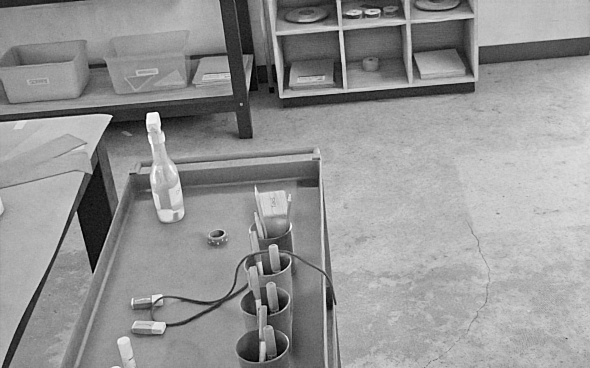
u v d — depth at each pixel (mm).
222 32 4590
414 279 3094
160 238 1933
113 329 1671
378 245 3297
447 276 3091
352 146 4001
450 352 2751
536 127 3988
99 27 4583
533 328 2811
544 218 3346
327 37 4579
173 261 1850
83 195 2334
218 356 1575
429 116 4188
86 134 2221
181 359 1578
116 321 1692
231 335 1622
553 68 4527
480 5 4508
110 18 4559
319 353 1556
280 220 1766
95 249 2416
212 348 1596
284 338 1442
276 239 1704
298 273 1770
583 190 3491
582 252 3136
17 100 4271
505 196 3508
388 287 3069
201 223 1970
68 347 1564
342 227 3428
